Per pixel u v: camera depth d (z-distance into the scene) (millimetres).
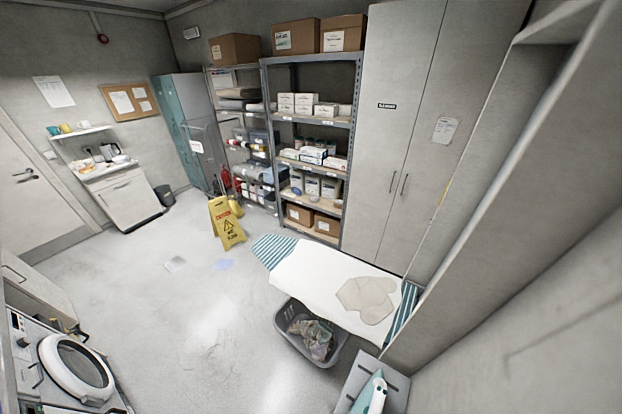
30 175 1863
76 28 1804
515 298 306
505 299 320
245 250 2274
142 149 2687
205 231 2551
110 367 1291
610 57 150
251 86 2059
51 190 2030
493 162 538
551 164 207
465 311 381
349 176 1643
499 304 331
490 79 862
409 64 1002
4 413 498
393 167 1352
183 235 2490
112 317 1609
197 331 1537
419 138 1168
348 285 913
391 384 606
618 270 173
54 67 1774
